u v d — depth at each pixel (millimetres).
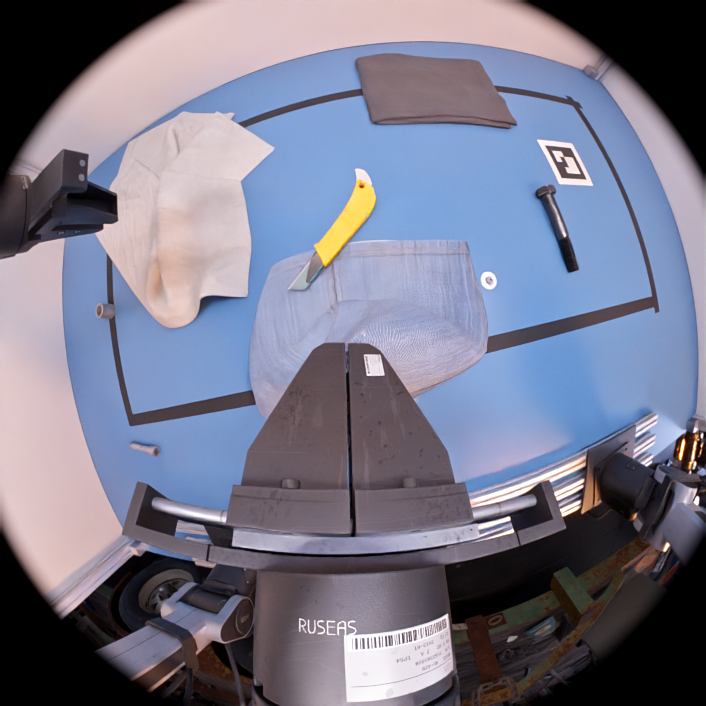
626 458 256
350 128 307
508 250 306
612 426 308
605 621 396
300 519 61
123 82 186
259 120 314
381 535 64
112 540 354
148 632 115
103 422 376
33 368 281
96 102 187
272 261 329
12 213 52
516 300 310
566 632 564
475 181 301
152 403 360
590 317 301
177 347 348
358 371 111
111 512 388
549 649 617
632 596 406
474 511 73
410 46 281
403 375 168
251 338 320
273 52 270
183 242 327
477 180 301
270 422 90
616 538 1037
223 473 357
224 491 360
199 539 368
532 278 306
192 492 366
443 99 281
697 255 224
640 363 295
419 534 65
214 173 322
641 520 178
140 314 351
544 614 593
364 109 303
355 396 101
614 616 385
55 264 342
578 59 210
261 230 328
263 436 86
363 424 92
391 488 69
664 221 263
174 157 308
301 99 307
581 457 297
